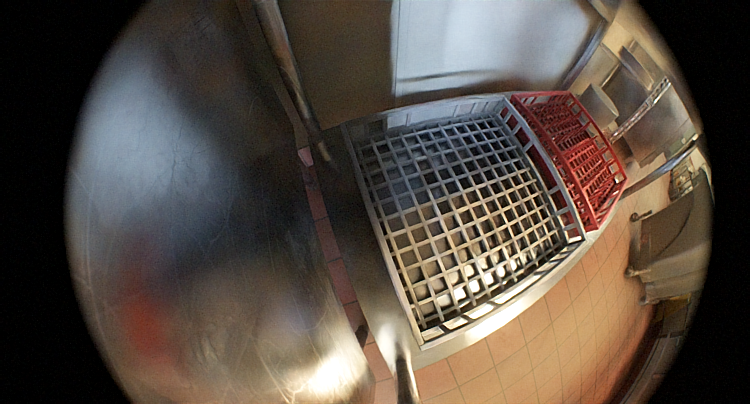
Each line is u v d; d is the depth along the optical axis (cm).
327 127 62.3
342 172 50.1
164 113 5.8
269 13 17.0
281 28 21.0
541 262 42.8
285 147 35.4
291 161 37.3
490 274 42.2
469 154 50.8
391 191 46.6
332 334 23.2
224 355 6.2
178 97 7.0
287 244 22.4
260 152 22.2
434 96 66.0
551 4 25.4
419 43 42.7
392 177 49.8
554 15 30.0
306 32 30.1
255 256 14.4
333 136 53.9
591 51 35.9
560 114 60.7
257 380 7.2
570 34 37.4
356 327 58.0
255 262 14.1
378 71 48.6
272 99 33.1
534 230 43.8
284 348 12.0
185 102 7.9
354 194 48.2
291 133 44.2
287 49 25.4
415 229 45.6
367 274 42.2
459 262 41.5
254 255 14.3
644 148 59.5
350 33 34.5
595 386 35.7
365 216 46.4
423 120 52.5
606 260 63.3
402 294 31.7
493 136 53.6
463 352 54.8
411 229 43.9
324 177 49.6
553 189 43.4
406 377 27.3
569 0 19.9
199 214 8.9
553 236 45.1
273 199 22.7
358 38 36.6
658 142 41.3
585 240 34.8
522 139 55.1
